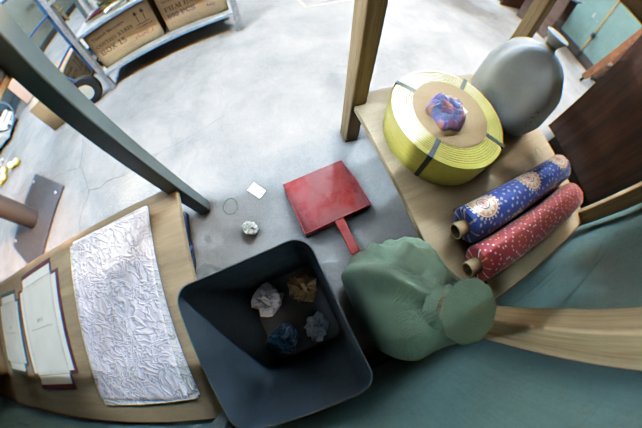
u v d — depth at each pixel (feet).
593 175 1.943
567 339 0.528
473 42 3.389
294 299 2.170
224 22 3.589
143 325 1.455
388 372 1.483
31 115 3.424
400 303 0.961
